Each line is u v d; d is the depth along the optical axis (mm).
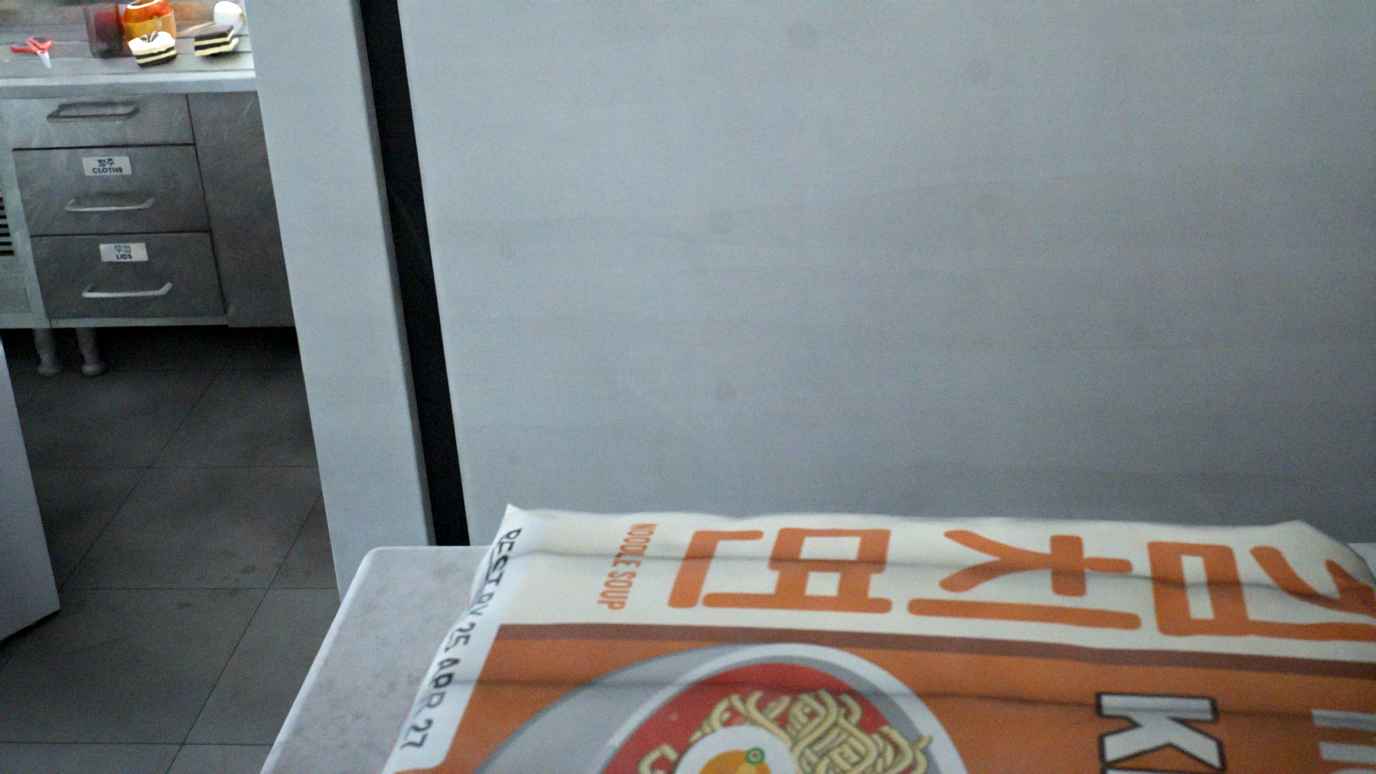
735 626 312
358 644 544
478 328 804
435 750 290
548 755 286
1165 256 762
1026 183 757
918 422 798
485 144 775
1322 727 281
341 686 526
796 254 778
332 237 796
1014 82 743
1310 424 780
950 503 809
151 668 3010
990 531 340
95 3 3703
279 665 2994
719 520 354
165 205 3809
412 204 801
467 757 287
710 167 768
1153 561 326
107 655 3052
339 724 510
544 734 291
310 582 3212
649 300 791
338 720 512
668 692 297
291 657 3012
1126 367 780
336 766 494
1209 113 740
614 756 284
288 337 4130
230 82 3352
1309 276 758
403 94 785
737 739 285
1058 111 746
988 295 775
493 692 302
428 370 828
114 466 3639
